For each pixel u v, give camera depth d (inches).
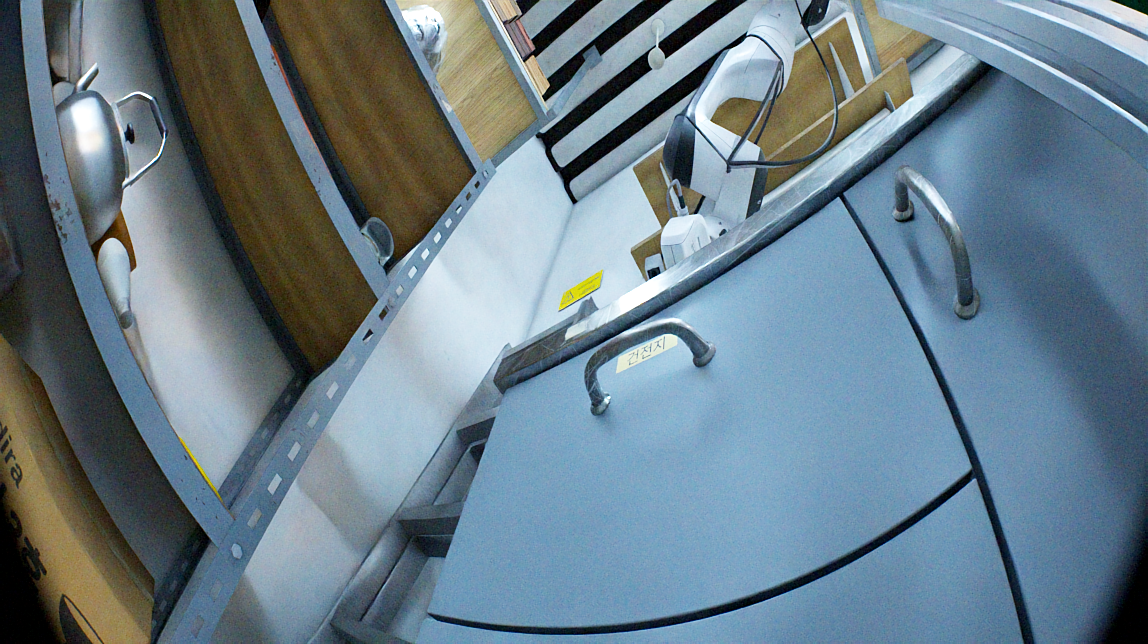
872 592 4.21
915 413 5.92
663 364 13.23
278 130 22.59
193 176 25.69
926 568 3.67
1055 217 4.68
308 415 16.27
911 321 7.76
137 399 7.94
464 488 39.14
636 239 65.20
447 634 8.91
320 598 22.24
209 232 26.22
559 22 87.97
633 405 12.70
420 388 43.84
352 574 26.23
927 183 7.44
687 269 15.38
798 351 9.73
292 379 29.57
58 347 8.23
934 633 2.73
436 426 43.50
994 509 3.21
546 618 8.14
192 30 21.63
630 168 91.66
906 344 7.17
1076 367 2.77
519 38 60.01
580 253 75.83
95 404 10.52
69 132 7.30
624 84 90.00
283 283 27.85
